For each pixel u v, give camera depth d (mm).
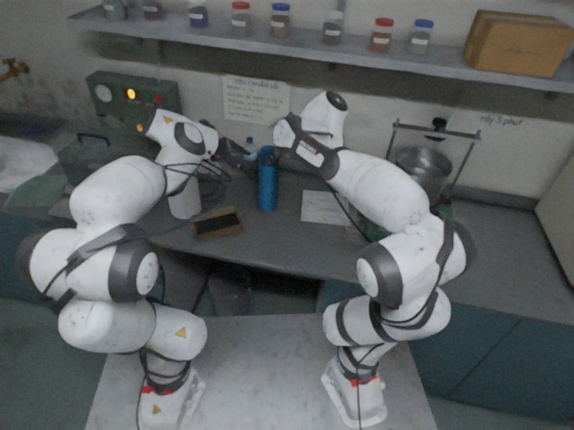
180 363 915
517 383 1517
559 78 1059
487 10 1095
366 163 666
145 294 569
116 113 1580
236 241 1358
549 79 1047
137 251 544
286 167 1721
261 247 1343
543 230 1508
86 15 1251
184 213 1410
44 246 540
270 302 2185
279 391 1072
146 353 899
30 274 539
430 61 1104
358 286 1260
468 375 1556
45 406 1688
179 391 964
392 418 1035
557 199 1429
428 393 1741
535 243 1446
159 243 1331
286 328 1228
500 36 1001
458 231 604
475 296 1233
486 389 1603
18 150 1838
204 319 1235
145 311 692
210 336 1190
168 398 949
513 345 1347
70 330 559
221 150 1004
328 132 842
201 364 1119
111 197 559
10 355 1856
